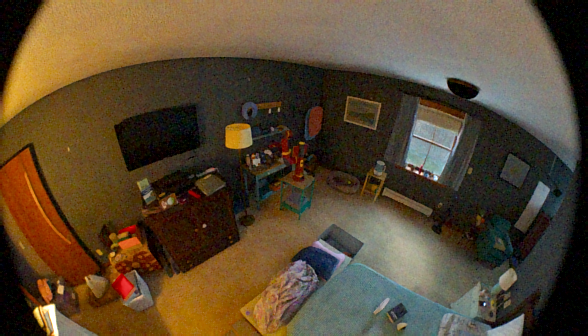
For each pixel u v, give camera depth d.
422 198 2.837
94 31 0.224
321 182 3.839
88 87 0.824
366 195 3.458
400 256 2.073
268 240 2.394
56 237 0.610
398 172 3.103
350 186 3.450
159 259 1.790
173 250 1.525
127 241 1.314
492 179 1.641
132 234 1.507
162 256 1.770
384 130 3.069
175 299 1.372
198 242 1.772
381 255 2.135
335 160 4.146
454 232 2.300
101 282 0.953
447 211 2.221
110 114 1.137
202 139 2.150
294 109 3.273
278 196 3.330
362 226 2.681
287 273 1.191
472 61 0.410
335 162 4.164
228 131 1.866
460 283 1.360
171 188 1.594
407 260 1.988
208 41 0.961
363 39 0.772
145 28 0.436
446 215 2.229
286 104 3.093
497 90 0.520
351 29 0.647
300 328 0.901
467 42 0.291
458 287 1.319
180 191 1.622
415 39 0.518
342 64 2.201
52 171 0.638
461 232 2.242
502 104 0.721
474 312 0.613
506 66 0.220
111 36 0.345
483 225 1.638
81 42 0.223
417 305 0.925
